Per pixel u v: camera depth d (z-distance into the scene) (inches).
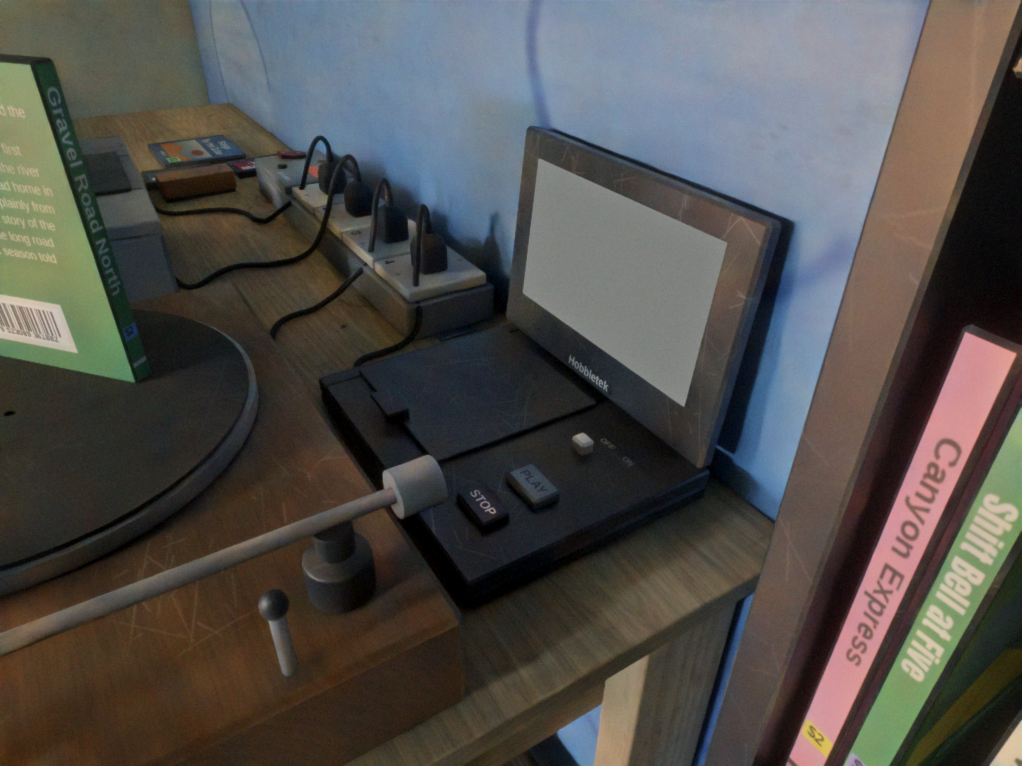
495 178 26.71
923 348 6.49
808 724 9.51
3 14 57.08
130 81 63.77
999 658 8.93
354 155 38.74
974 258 6.17
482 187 27.74
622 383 20.78
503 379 22.46
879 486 7.53
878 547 7.73
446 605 13.10
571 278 21.84
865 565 8.02
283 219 37.49
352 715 12.52
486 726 14.26
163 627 12.60
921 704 7.98
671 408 19.23
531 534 17.07
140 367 17.84
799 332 16.81
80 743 10.83
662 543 18.50
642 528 18.94
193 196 39.82
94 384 17.86
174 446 15.85
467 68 26.18
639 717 21.02
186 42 64.64
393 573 13.71
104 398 17.36
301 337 27.14
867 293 6.38
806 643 8.72
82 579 13.47
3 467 15.17
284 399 18.54
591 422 20.88
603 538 17.87
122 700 11.43
